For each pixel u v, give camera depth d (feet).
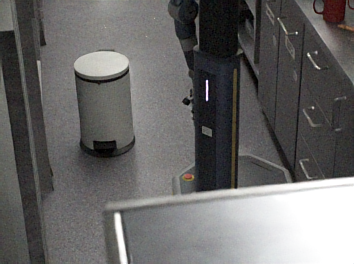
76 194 12.441
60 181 12.732
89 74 12.647
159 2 18.398
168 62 15.978
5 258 8.655
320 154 10.667
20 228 8.482
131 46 16.591
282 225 1.944
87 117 13.082
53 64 16.002
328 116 10.177
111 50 13.421
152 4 18.314
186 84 15.229
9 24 7.308
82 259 11.200
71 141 13.680
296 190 2.066
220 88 9.690
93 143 13.286
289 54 11.678
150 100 14.763
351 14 10.593
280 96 12.406
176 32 10.420
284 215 1.975
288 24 11.580
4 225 8.433
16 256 8.663
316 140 10.781
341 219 1.959
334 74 9.792
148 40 16.805
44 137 11.964
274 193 2.060
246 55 15.168
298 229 1.930
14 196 8.266
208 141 10.196
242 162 11.556
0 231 8.465
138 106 14.594
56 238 11.584
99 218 11.941
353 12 10.642
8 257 8.654
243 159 11.618
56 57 16.249
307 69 10.872
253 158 11.634
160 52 16.343
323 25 10.340
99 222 11.863
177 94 14.924
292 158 12.069
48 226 11.813
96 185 12.623
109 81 12.681
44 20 17.705
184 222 1.960
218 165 10.275
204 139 10.230
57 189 12.558
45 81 15.434
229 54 9.539
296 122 11.659
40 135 11.937
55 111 14.507
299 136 11.576
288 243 1.889
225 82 9.640
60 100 14.827
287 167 12.922
